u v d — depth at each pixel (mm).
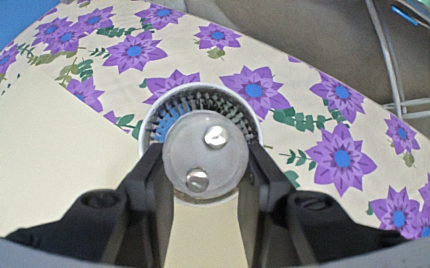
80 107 310
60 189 251
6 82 339
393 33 722
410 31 665
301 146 288
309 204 56
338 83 344
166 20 409
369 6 478
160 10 427
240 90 329
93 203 52
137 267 56
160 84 332
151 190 61
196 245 228
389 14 681
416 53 703
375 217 239
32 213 232
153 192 61
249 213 74
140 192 60
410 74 780
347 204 249
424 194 249
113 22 410
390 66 552
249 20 1087
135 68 347
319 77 348
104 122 298
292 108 316
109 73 343
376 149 286
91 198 54
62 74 344
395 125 307
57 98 318
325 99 326
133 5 439
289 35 1029
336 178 266
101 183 258
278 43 1095
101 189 59
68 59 361
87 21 416
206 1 1128
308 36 977
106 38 386
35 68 352
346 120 309
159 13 421
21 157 268
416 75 762
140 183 59
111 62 355
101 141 285
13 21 382
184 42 377
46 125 294
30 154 271
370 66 889
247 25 1114
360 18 773
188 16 416
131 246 54
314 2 845
